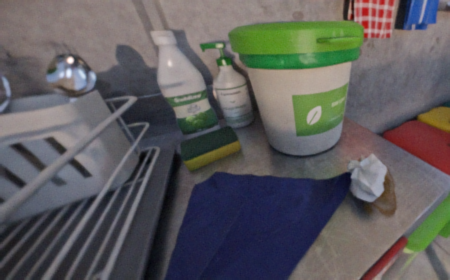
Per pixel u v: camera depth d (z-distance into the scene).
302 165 0.287
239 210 0.214
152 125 0.381
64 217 0.215
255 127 0.411
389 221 0.198
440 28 0.899
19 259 0.175
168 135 0.393
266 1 0.417
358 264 0.163
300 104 0.247
